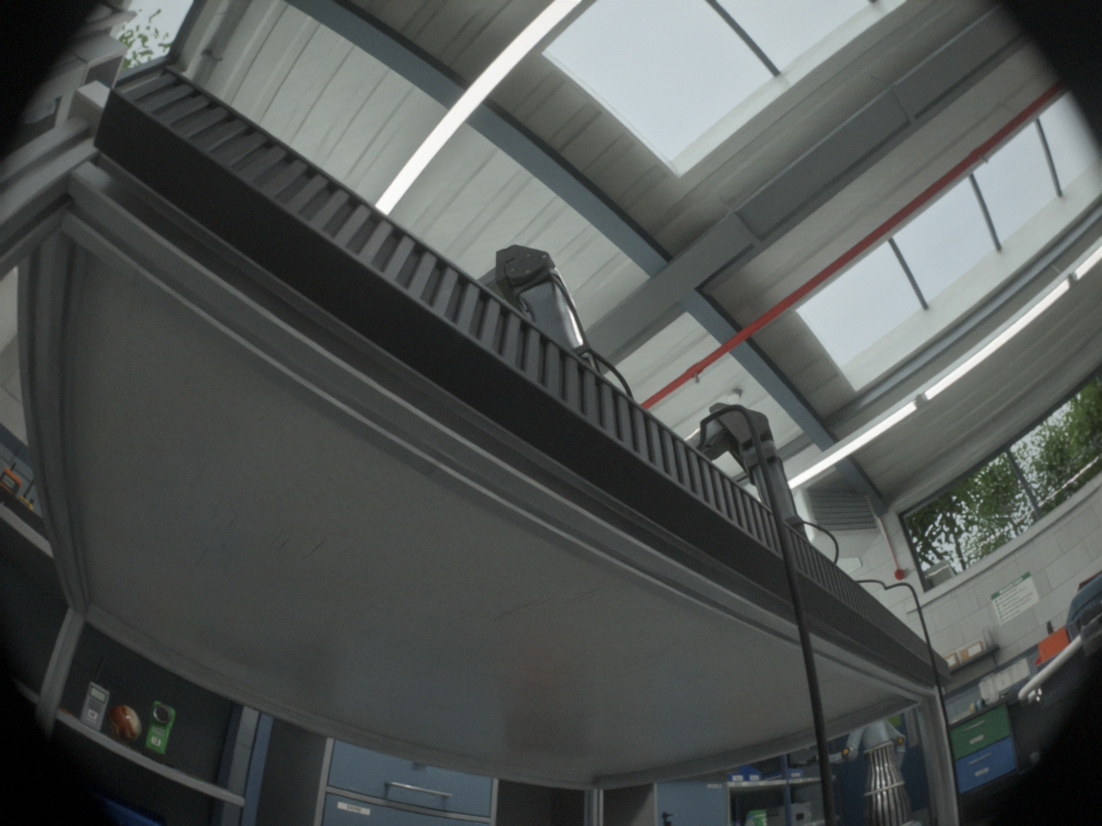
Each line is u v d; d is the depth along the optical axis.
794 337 3.426
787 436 4.044
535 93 2.447
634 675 0.563
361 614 0.475
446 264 0.240
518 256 0.738
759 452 0.328
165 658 0.703
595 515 0.287
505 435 0.276
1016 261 2.810
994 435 3.753
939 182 2.247
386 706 0.733
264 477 0.334
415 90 2.424
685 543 0.341
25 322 0.197
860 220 2.770
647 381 3.713
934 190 2.276
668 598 0.349
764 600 0.377
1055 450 8.012
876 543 4.389
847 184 2.523
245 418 0.295
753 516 0.343
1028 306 2.674
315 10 1.889
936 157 2.401
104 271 0.220
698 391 3.758
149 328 0.248
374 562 0.400
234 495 0.353
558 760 0.999
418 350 0.224
